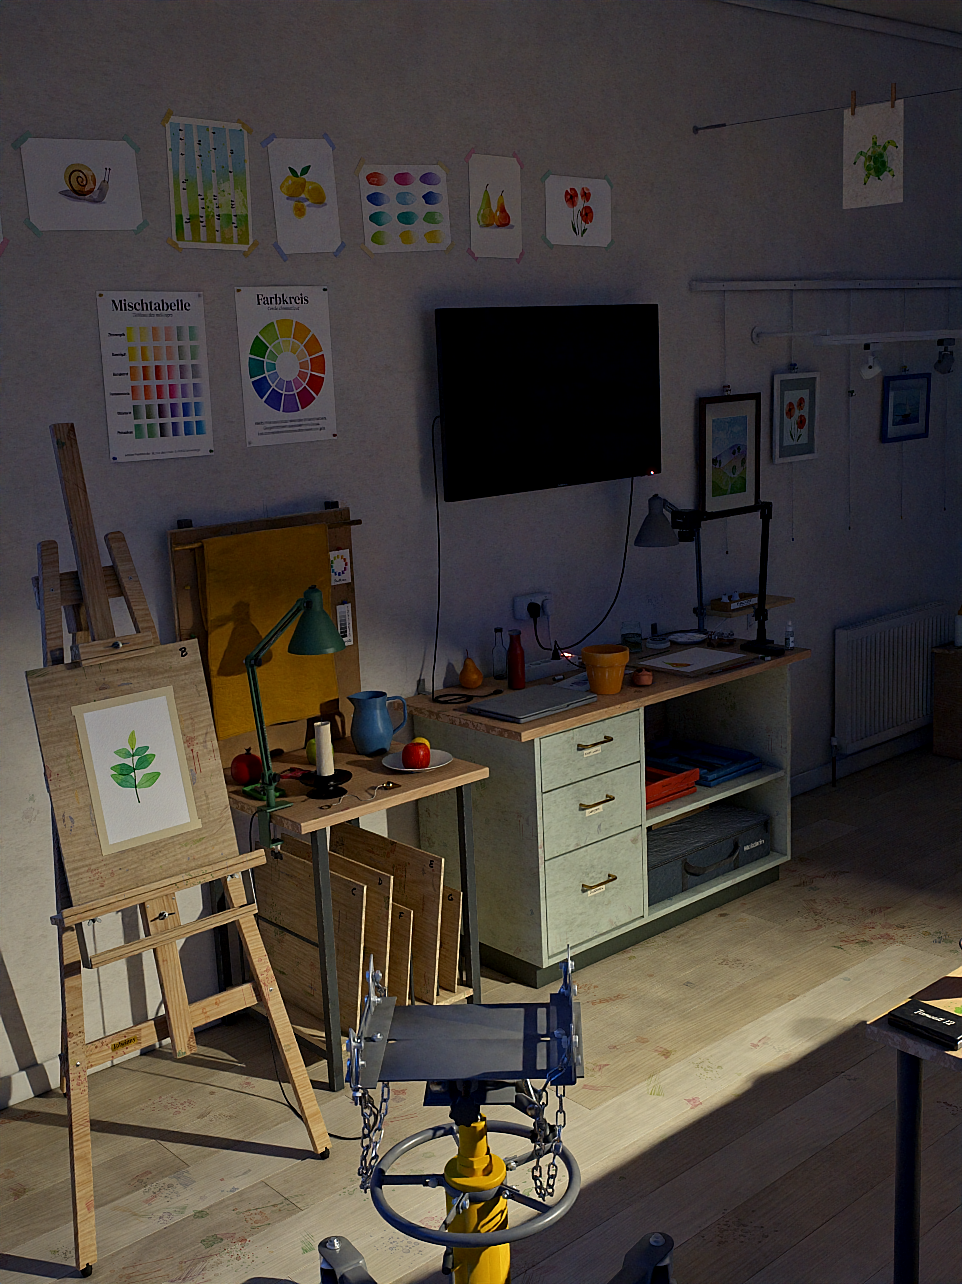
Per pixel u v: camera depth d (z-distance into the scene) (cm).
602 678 416.8
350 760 384.5
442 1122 340.4
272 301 380.5
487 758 406.2
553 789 398.3
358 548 410.1
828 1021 381.4
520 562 453.8
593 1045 374.3
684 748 493.2
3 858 349.2
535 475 439.2
